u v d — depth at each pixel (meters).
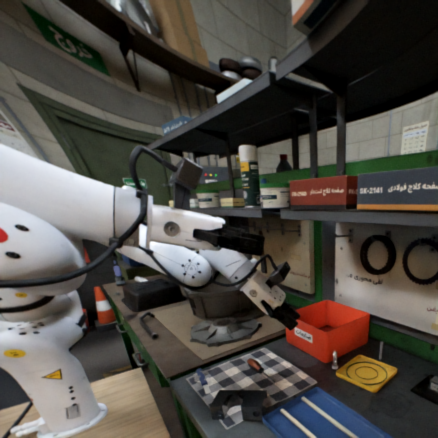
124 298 1.510
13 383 1.176
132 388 0.998
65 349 0.758
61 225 0.351
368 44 0.690
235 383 0.782
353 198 0.655
